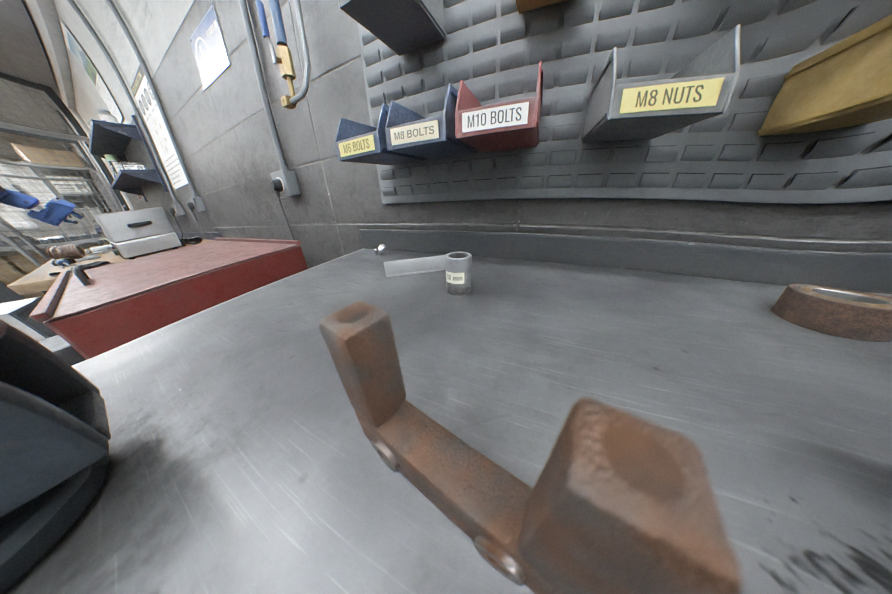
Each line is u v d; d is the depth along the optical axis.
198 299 0.443
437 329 0.241
